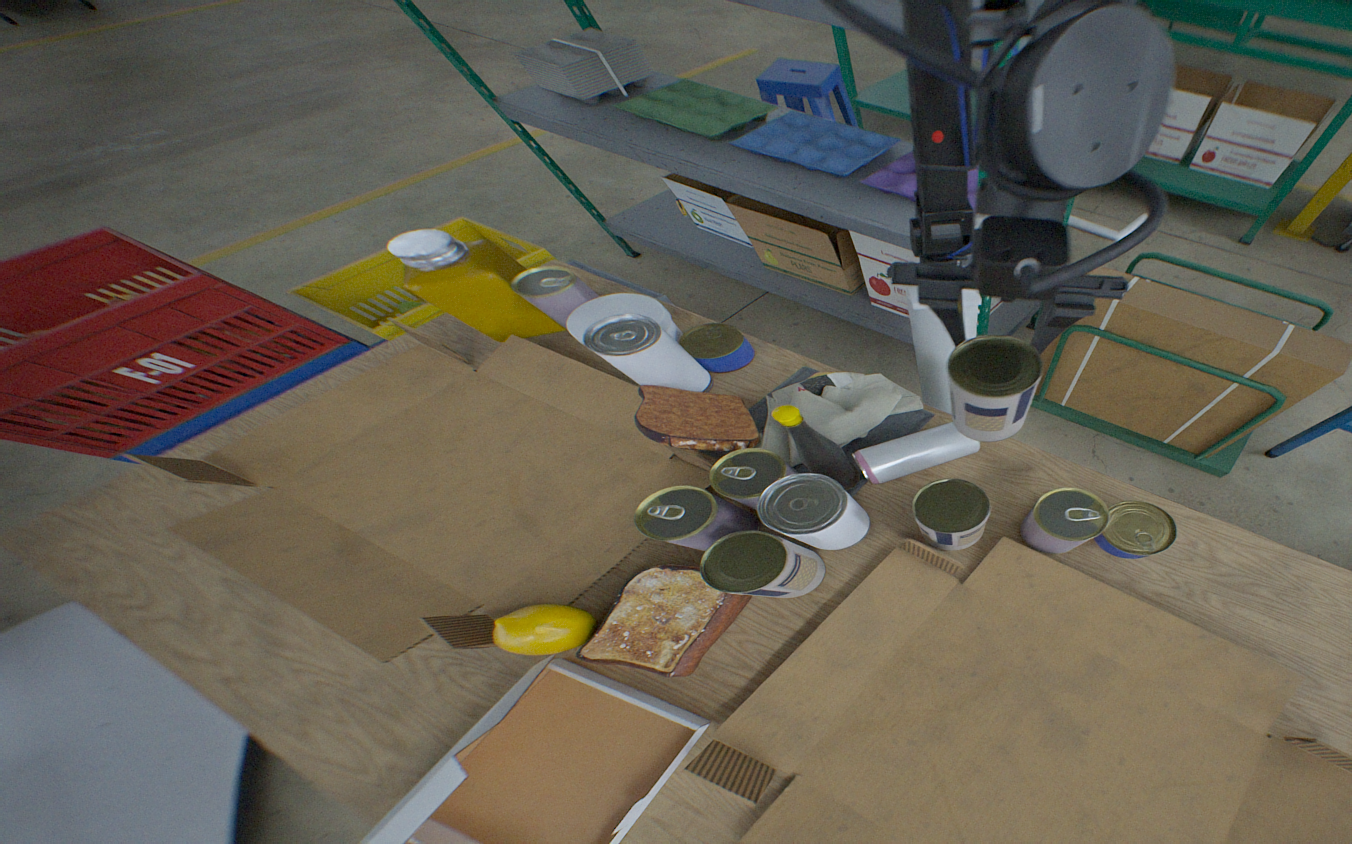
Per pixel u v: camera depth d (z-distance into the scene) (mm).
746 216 1330
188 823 847
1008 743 384
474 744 370
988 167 211
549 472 493
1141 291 981
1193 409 1185
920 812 359
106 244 926
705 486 473
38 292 902
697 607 385
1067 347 1177
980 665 413
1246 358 955
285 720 379
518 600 422
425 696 390
